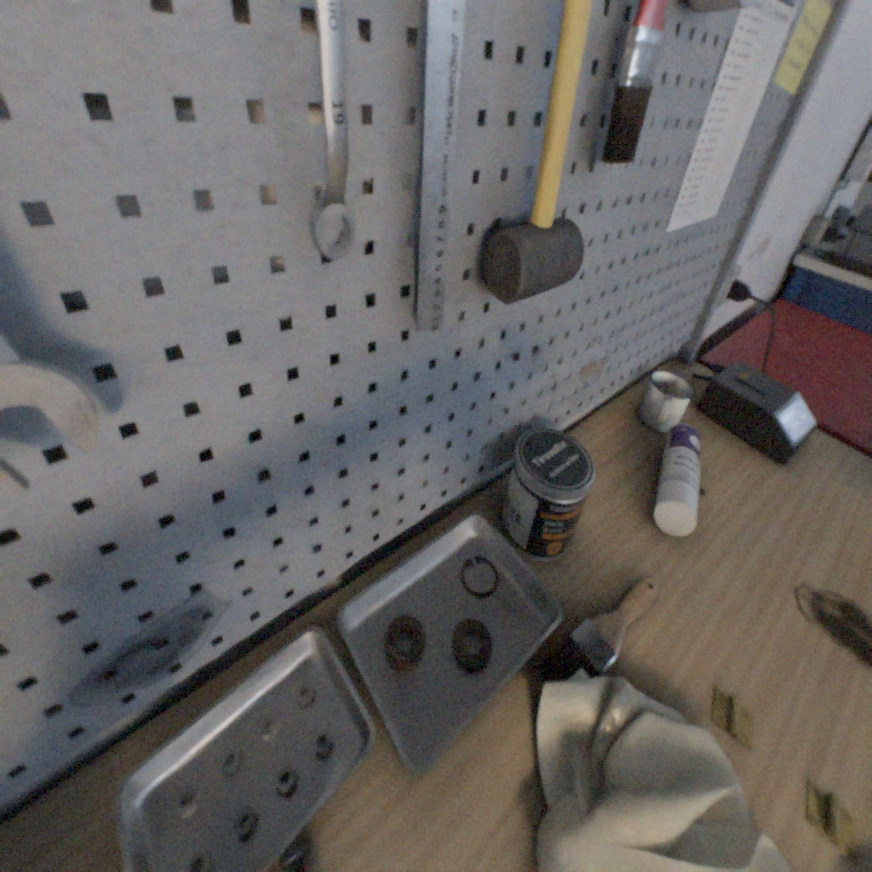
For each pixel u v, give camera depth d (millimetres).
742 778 433
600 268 576
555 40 351
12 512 242
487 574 573
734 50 551
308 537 422
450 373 458
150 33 194
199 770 393
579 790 398
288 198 266
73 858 345
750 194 856
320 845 366
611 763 410
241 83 224
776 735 465
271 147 247
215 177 235
